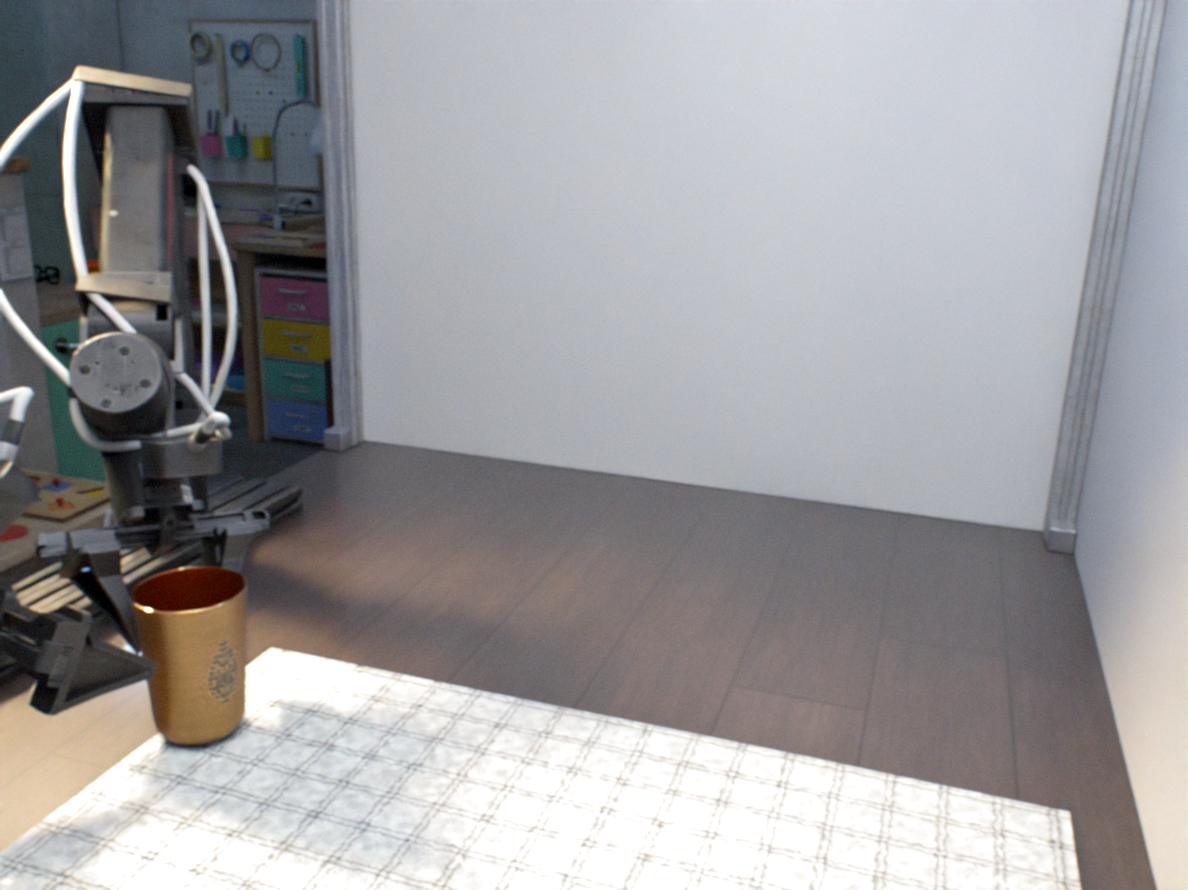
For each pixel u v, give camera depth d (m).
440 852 0.681
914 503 1.292
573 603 1.037
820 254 1.247
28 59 4.329
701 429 1.351
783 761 0.788
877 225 1.219
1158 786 0.702
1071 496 1.203
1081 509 1.182
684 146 1.263
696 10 1.217
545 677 0.902
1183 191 0.859
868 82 1.181
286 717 0.824
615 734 0.815
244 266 3.969
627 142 1.283
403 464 1.418
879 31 1.164
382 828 0.702
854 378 1.274
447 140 1.353
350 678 0.882
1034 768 0.796
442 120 1.348
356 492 1.312
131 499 0.804
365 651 0.935
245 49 4.426
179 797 0.727
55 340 2.514
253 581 1.063
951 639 0.989
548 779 0.758
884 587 1.093
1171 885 0.643
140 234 0.890
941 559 1.167
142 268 0.875
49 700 0.625
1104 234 1.121
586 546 1.172
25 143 4.446
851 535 1.226
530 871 0.667
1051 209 1.158
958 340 1.225
